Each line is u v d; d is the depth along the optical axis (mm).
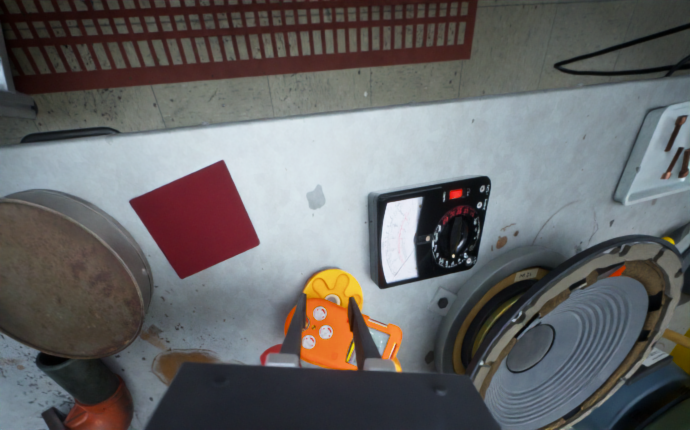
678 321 641
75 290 248
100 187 260
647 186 413
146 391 390
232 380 129
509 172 350
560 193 384
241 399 120
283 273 348
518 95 306
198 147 262
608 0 942
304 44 816
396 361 383
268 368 137
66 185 253
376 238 328
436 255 356
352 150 294
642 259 316
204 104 832
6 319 246
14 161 237
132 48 739
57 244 227
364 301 400
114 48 732
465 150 323
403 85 928
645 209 437
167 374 383
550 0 903
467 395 138
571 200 395
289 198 304
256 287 349
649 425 573
